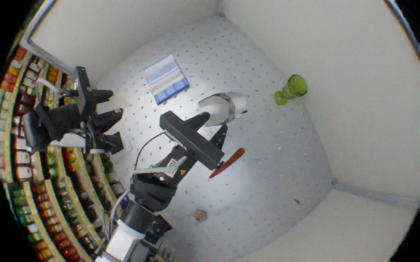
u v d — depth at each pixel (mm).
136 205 158
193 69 515
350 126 276
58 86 442
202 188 447
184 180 451
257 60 525
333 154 410
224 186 449
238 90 502
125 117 485
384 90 98
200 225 423
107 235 123
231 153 467
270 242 402
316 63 309
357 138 253
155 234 310
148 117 485
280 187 446
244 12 434
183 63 520
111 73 522
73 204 329
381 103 121
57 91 74
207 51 530
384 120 122
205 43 549
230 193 445
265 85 511
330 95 320
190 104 492
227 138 474
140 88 504
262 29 432
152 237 289
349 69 196
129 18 334
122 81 512
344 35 147
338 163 388
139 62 526
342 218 235
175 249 397
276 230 413
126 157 460
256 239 408
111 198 690
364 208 167
